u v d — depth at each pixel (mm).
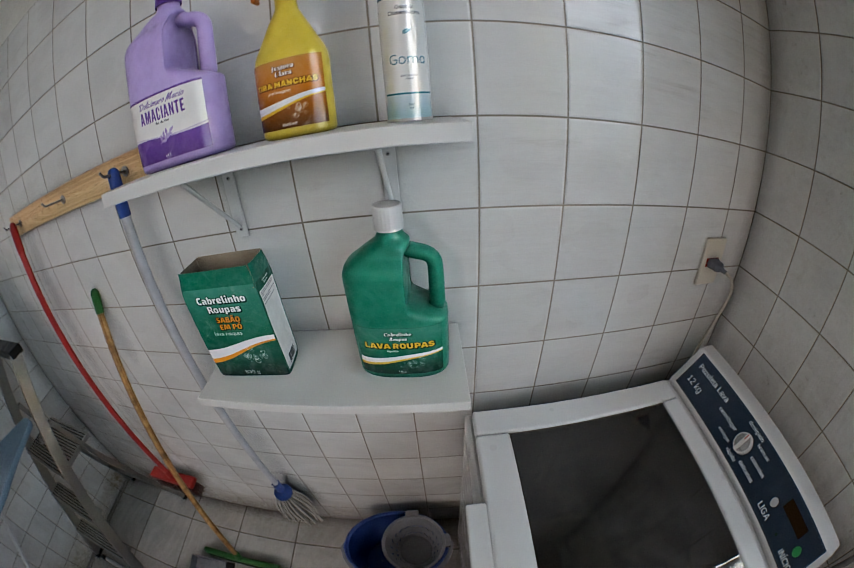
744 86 362
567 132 455
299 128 332
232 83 409
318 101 321
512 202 517
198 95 306
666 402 570
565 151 471
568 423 588
